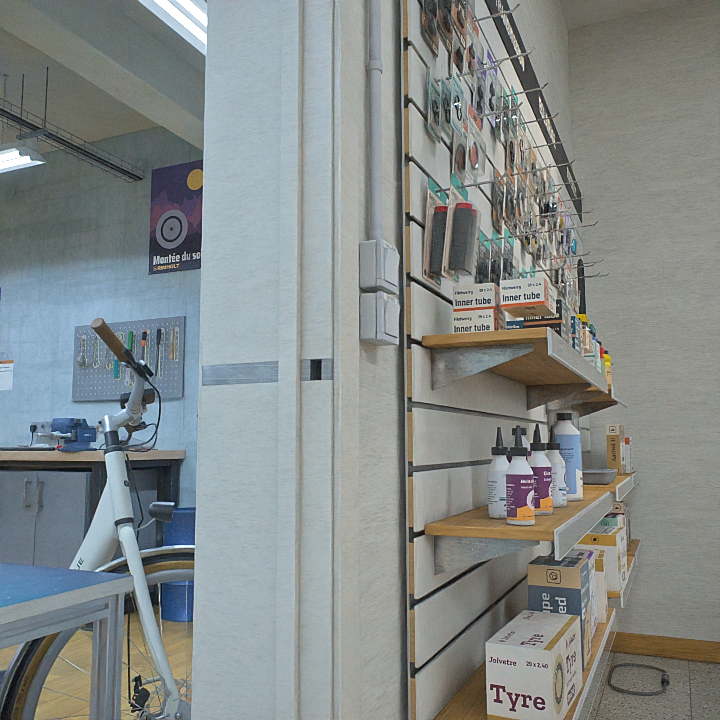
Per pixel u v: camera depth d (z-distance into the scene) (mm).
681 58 3303
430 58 1262
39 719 2407
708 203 3192
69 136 4745
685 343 3173
